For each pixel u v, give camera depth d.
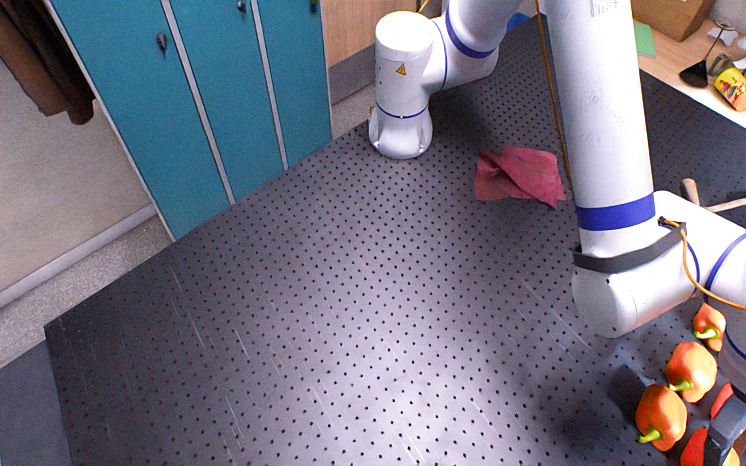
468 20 0.918
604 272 0.520
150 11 1.225
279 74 1.661
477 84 1.349
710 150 1.172
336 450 0.735
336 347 0.844
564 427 0.755
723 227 0.545
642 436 0.745
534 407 0.775
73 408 0.776
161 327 0.869
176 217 1.675
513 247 0.983
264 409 0.775
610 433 0.748
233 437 0.747
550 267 0.951
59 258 1.971
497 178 1.108
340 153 1.166
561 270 0.946
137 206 2.124
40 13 1.176
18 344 1.799
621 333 0.525
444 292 0.915
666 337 0.853
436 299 0.906
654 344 0.844
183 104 1.447
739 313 0.511
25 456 1.542
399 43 0.951
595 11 0.472
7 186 1.674
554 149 1.174
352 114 2.677
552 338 0.853
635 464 0.720
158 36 1.271
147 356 0.833
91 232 2.024
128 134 1.369
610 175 0.501
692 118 1.253
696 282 0.503
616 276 0.513
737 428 0.561
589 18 0.476
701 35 1.785
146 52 1.276
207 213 1.776
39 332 1.830
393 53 0.962
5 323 1.856
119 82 1.267
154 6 1.225
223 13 1.378
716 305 0.541
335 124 2.621
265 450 0.735
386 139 1.126
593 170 0.513
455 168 1.131
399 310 0.891
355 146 1.182
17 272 1.878
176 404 0.785
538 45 1.484
